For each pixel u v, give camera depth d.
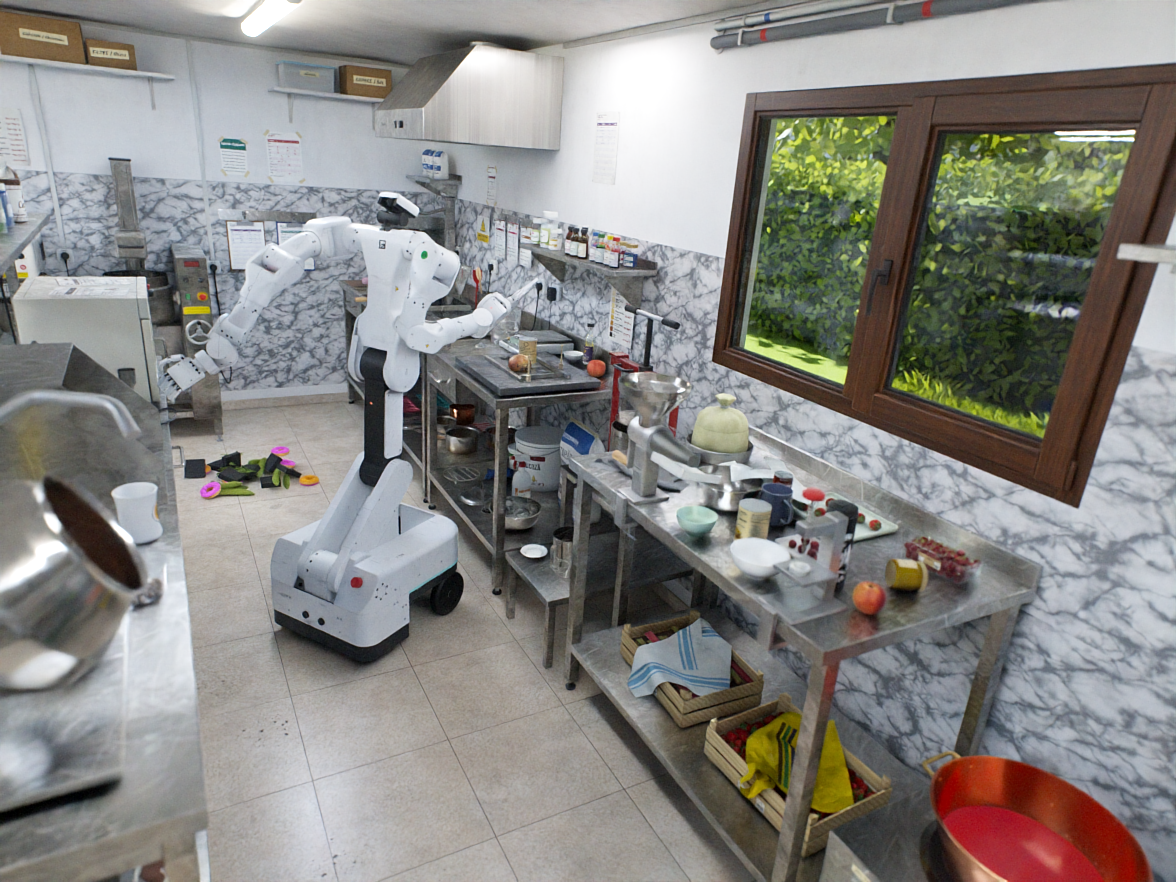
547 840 2.197
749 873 2.143
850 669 2.492
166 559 1.753
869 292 2.167
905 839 1.737
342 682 2.775
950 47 1.969
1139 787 1.766
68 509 1.292
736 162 2.711
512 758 2.481
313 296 5.437
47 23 4.152
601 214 3.560
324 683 2.764
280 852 2.110
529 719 2.655
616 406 3.136
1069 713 1.884
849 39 2.237
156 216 4.851
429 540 3.015
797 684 2.614
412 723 2.601
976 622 2.073
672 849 2.198
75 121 4.522
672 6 2.674
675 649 2.611
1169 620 1.672
